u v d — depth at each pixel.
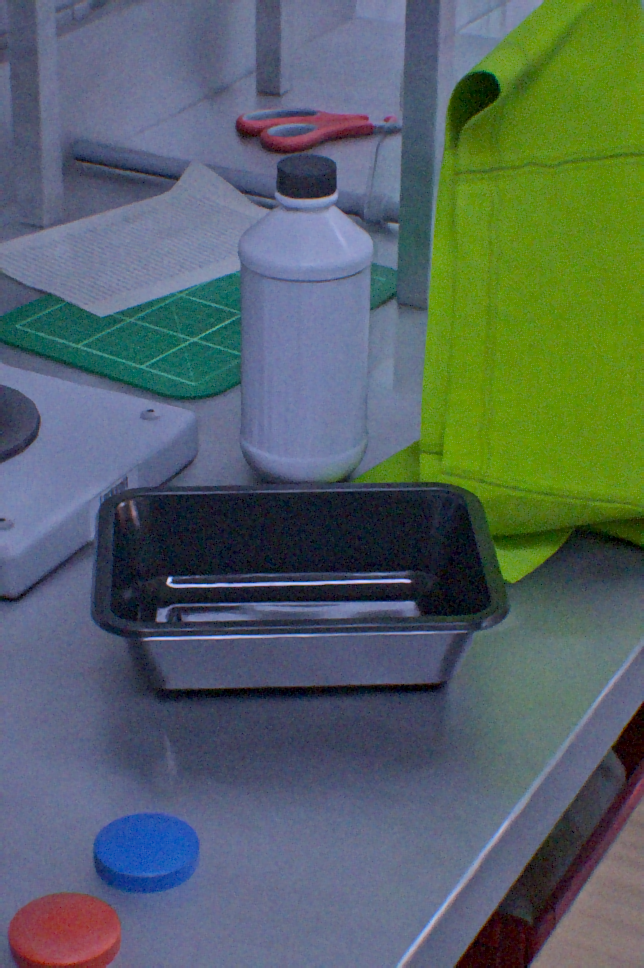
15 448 1.144
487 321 1.089
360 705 0.998
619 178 1.060
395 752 0.965
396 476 1.191
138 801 0.931
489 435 1.087
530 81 1.054
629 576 1.104
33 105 1.478
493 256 1.084
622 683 1.029
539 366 1.084
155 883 0.875
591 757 1.010
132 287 1.418
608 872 0.903
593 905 0.884
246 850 0.902
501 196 1.078
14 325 1.364
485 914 0.918
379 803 0.931
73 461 1.142
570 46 1.053
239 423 1.252
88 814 0.922
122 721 0.984
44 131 1.488
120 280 1.428
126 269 1.445
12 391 1.202
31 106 1.479
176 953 0.844
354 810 0.927
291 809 0.927
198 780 0.945
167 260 1.460
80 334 1.353
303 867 0.892
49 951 0.830
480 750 0.967
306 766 0.955
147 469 1.159
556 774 0.965
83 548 1.122
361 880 0.885
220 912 0.866
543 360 1.083
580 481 1.085
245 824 0.917
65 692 1.004
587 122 1.059
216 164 1.638
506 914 1.576
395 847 0.905
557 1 1.037
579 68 1.055
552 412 1.083
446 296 1.091
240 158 1.650
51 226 1.521
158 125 1.716
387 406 1.274
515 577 1.098
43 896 0.861
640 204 1.062
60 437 1.166
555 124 1.065
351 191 1.590
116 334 1.354
